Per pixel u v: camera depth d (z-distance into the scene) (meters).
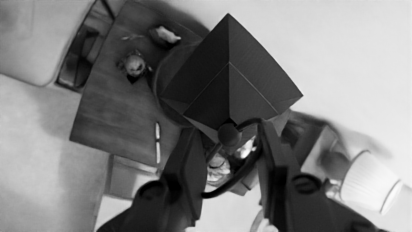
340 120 0.703
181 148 0.077
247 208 1.781
